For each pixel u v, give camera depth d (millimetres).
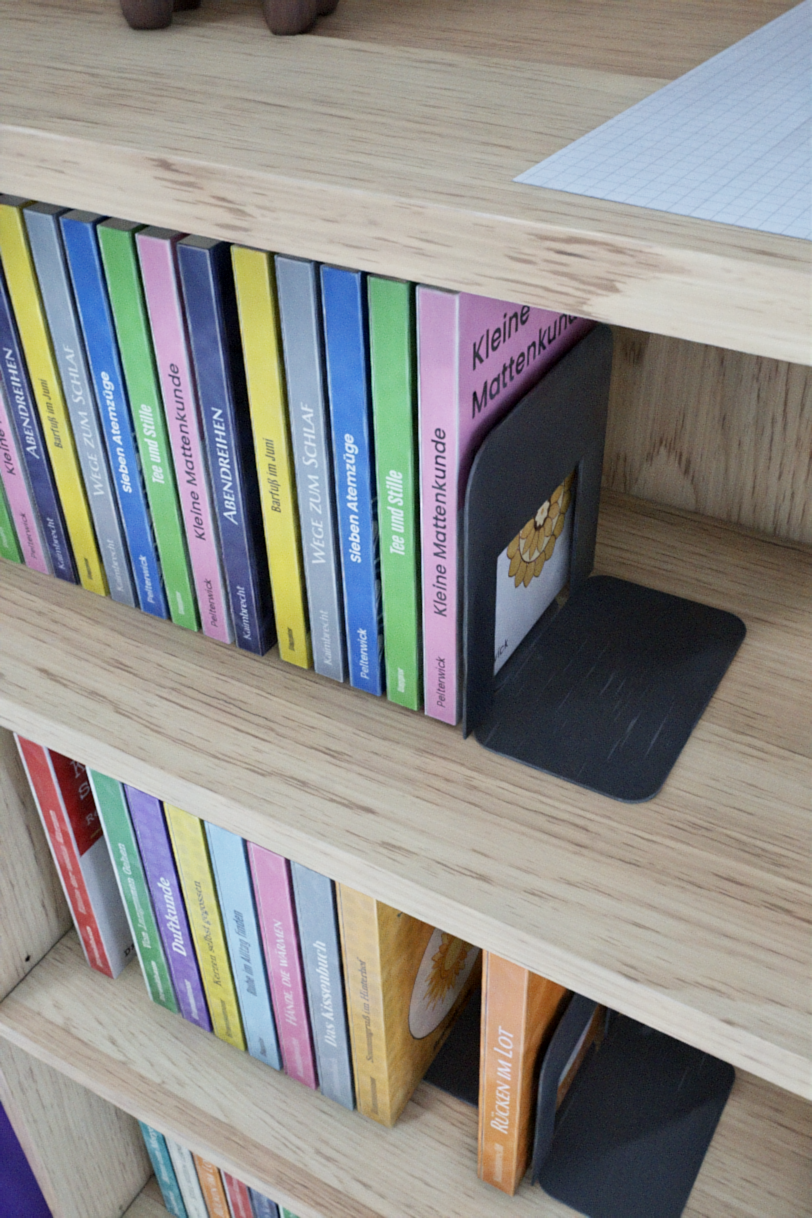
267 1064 716
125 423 473
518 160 283
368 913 558
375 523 438
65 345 465
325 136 301
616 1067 706
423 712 485
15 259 452
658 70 337
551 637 516
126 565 527
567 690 490
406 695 478
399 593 447
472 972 728
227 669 509
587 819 439
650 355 554
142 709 491
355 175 278
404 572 439
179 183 296
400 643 463
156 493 488
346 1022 637
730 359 535
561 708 482
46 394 488
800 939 396
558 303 260
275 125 309
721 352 535
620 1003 395
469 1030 728
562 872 420
